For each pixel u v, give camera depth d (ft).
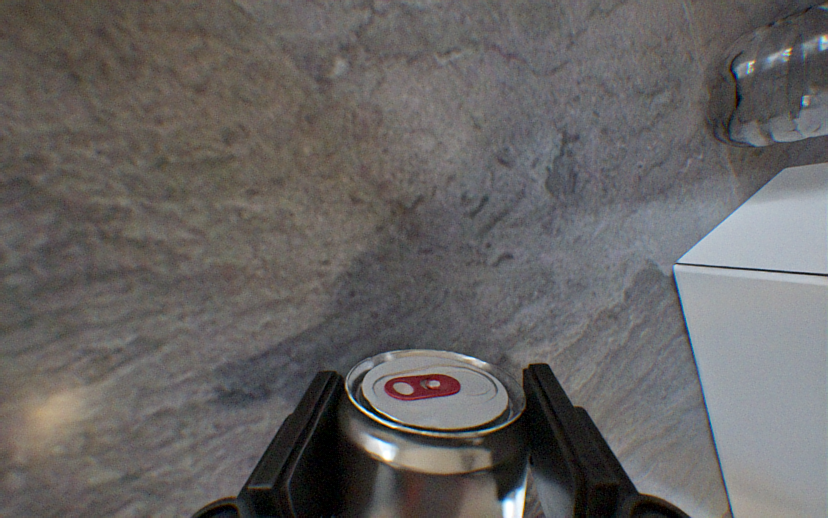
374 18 0.335
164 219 0.282
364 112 0.341
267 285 0.321
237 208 0.303
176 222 0.286
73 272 0.262
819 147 0.777
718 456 0.728
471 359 0.369
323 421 0.264
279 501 0.202
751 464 0.661
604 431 0.559
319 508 0.247
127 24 0.259
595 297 0.514
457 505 0.212
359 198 0.348
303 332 0.339
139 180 0.272
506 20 0.398
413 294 0.386
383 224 0.362
